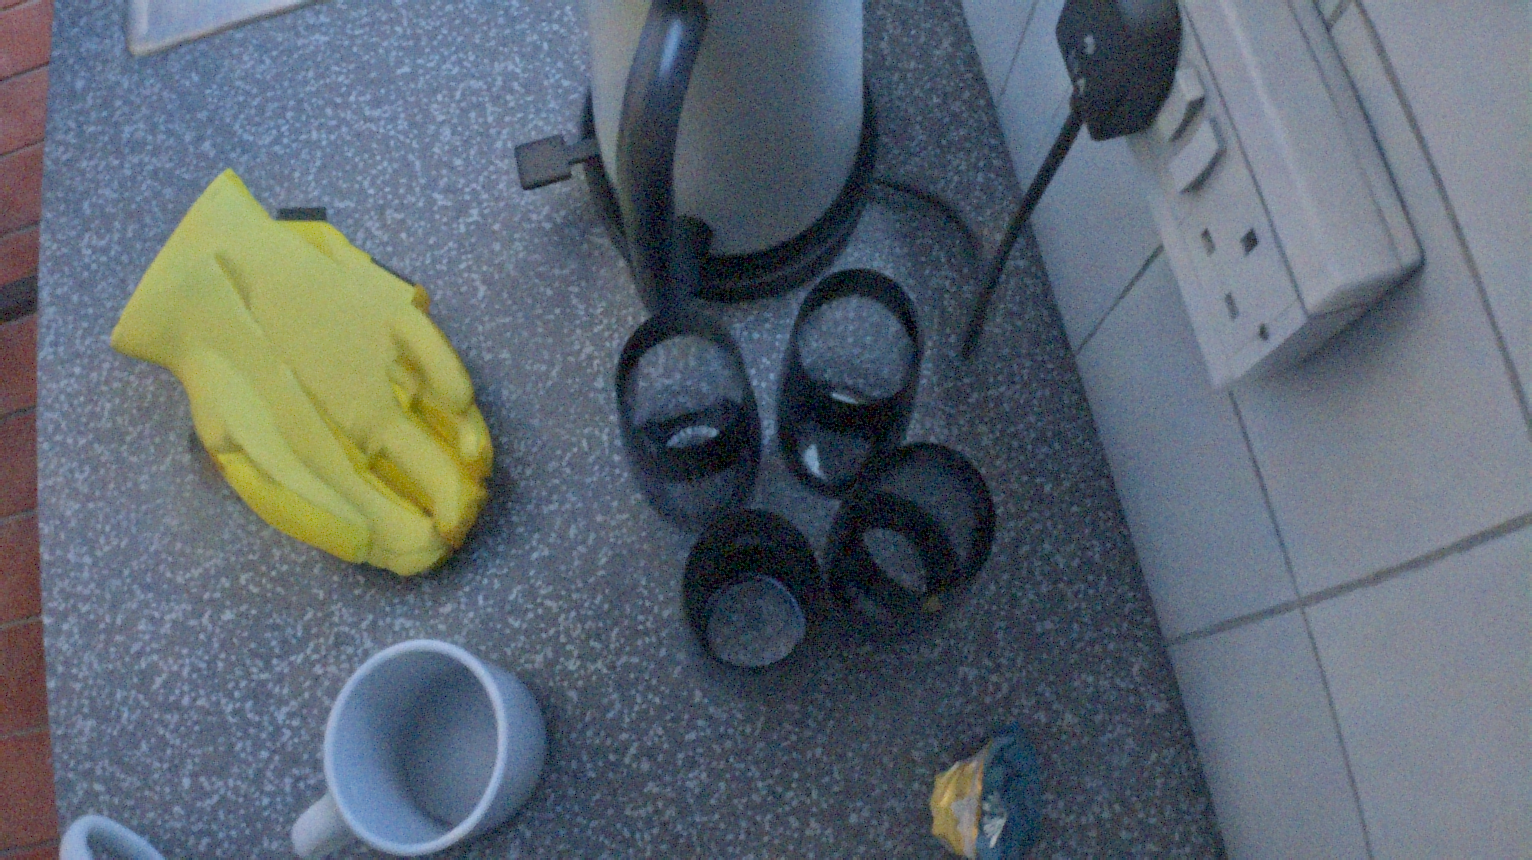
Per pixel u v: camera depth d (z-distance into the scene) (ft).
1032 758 1.594
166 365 1.672
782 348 1.850
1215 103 1.042
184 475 1.784
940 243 1.909
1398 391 1.000
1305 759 1.310
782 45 1.370
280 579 1.733
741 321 1.866
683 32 1.250
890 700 1.676
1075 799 1.632
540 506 1.768
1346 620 1.166
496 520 1.761
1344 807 1.226
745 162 1.558
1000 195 1.937
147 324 1.640
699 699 1.676
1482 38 0.779
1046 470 1.785
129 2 2.062
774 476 1.782
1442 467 0.949
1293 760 1.343
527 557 1.743
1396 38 0.890
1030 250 1.905
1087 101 1.187
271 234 1.726
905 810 1.628
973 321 1.705
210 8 2.056
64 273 1.897
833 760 1.649
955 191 1.940
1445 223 0.880
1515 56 0.748
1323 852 1.292
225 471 1.611
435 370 1.685
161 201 1.938
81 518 1.761
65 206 1.939
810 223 1.795
